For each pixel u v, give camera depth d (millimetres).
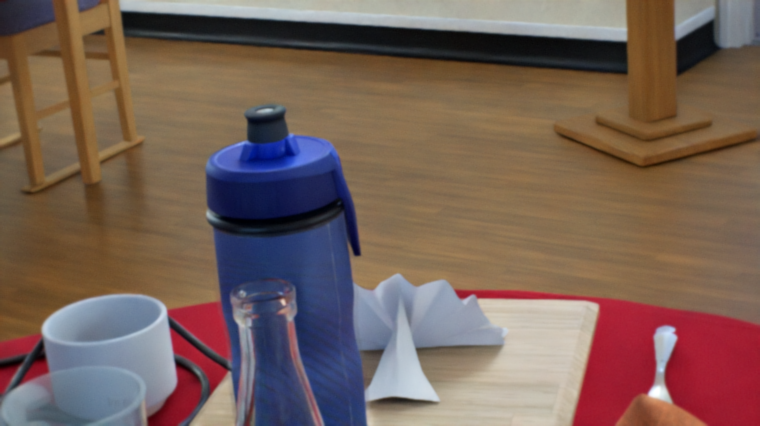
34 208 3897
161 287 3291
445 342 1047
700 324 1077
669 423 863
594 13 4706
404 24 5115
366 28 5218
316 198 728
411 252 3367
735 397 967
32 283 3380
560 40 4802
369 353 1051
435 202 3676
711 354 1030
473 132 4215
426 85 4750
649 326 1082
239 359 765
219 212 733
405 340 997
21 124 3989
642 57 3912
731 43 4892
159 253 3497
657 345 1042
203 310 1180
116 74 4296
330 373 758
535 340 1048
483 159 3972
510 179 3795
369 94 4704
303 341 746
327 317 747
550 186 3718
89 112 3989
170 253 3491
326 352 755
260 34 5496
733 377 994
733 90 4405
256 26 5494
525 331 1064
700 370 1009
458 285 3160
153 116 4672
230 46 5525
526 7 4837
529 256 3283
